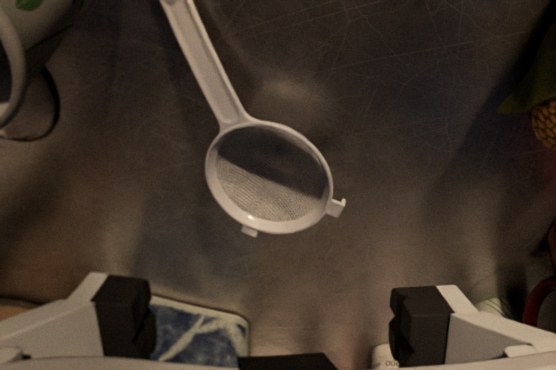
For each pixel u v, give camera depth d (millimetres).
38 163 253
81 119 236
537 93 211
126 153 257
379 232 319
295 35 224
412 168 285
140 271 332
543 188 307
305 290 356
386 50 235
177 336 333
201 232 306
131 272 333
